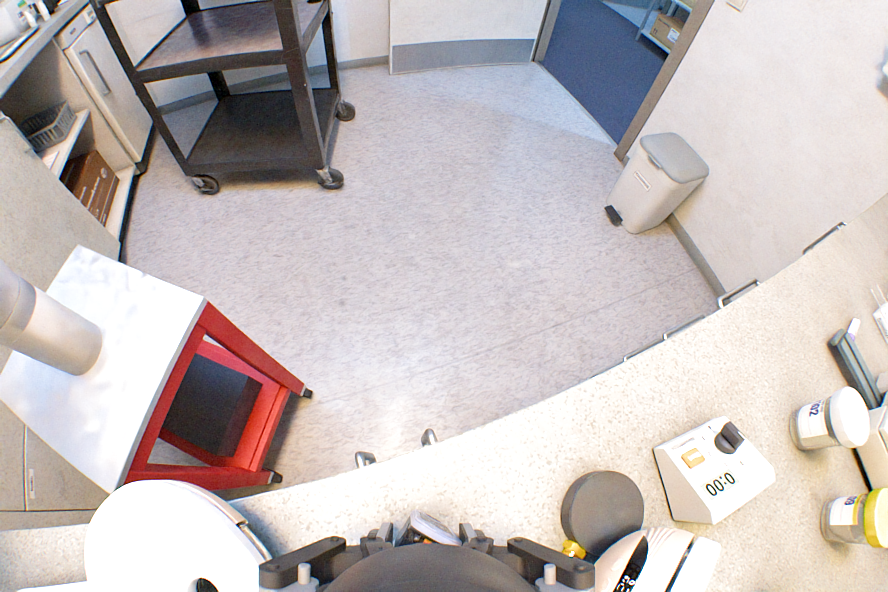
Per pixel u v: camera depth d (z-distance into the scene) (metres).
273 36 0.986
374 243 1.400
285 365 1.127
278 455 0.981
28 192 0.674
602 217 1.592
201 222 1.380
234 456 0.779
